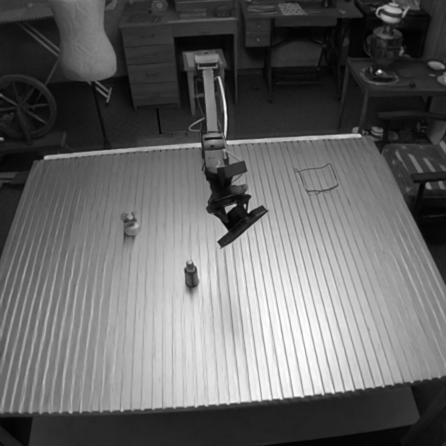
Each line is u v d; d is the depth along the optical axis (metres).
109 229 1.730
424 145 2.681
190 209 1.792
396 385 1.268
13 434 1.909
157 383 1.287
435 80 2.691
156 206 1.809
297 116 3.650
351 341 1.377
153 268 1.589
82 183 1.936
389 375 1.290
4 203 3.016
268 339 1.381
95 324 1.431
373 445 1.850
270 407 1.774
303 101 3.814
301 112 3.691
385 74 2.654
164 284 1.554
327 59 3.811
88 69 2.510
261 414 1.755
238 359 1.336
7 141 2.950
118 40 3.867
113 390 1.284
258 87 3.960
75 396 1.258
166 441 1.685
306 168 1.970
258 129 3.529
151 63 3.455
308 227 1.707
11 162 3.344
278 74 3.882
